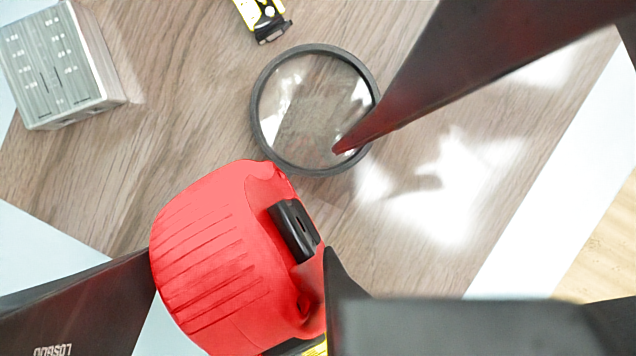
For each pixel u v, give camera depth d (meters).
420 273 0.280
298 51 0.252
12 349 0.083
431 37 0.068
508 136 0.264
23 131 0.285
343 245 0.281
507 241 0.274
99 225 0.291
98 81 0.250
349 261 0.282
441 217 0.274
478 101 0.262
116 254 0.293
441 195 0.272
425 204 0.273
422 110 0.080
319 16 0.262
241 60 0.269
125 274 0.125
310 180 0.276
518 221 0.272
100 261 0.296
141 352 0.303
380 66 0.263
